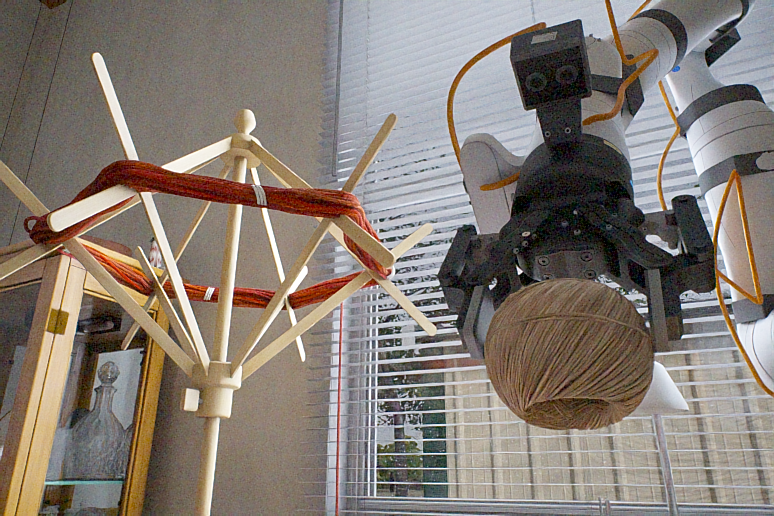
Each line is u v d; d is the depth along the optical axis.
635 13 0.659
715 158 0.608
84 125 1.676
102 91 0.474
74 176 1.612
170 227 1.364
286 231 1.201
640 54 0.488
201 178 0.514
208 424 0.605
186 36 1.597
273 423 1.061
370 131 1.155
